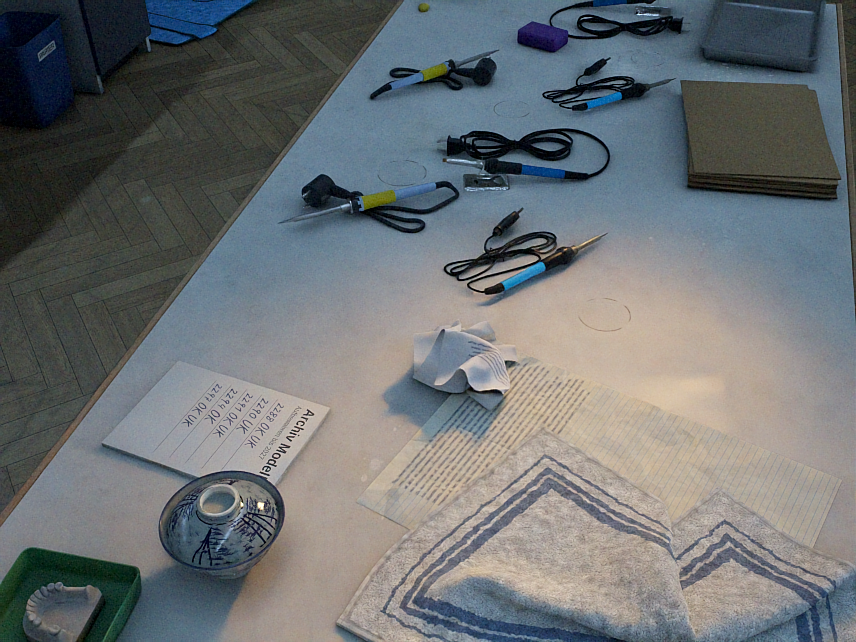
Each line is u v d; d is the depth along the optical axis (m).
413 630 0.919
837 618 0.921
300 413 1.138
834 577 0.929
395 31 1.950
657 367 1.193
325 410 1.140
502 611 0.933
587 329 1.250
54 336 2.596
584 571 0.960
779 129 1.566
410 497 1.046
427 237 1.411
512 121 1.664
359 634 0.916
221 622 0.936
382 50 1.885
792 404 1.141
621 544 0.976
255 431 1.117
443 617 0.917
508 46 1.887
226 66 3.802
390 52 1.878
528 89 1.751
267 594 0.958
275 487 0.980
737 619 0.892
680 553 0.979
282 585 0.966
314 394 1.170
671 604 0.893
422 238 1.409
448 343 1.149
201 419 1.133
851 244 1.380
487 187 1.503
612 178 1.521
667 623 0.884
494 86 1.762
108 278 2.784
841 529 1.004
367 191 1.507
